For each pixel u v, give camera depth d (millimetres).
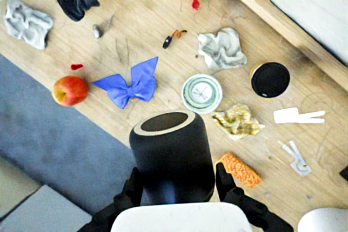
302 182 547
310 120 484
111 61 520
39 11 498
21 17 506
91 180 1840
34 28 516
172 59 492
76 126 1660
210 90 493
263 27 435
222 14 440
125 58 511
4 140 1851
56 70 555
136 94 517
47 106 1640
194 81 490
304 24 346
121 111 565
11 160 1925
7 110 1724
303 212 579
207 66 484
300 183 549
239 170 550
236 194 180
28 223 1601
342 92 454
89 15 489
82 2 478
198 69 490
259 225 169
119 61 516
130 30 485
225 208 157
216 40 450
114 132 594
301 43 380
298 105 479
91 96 565
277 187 565
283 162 536
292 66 452
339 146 497
